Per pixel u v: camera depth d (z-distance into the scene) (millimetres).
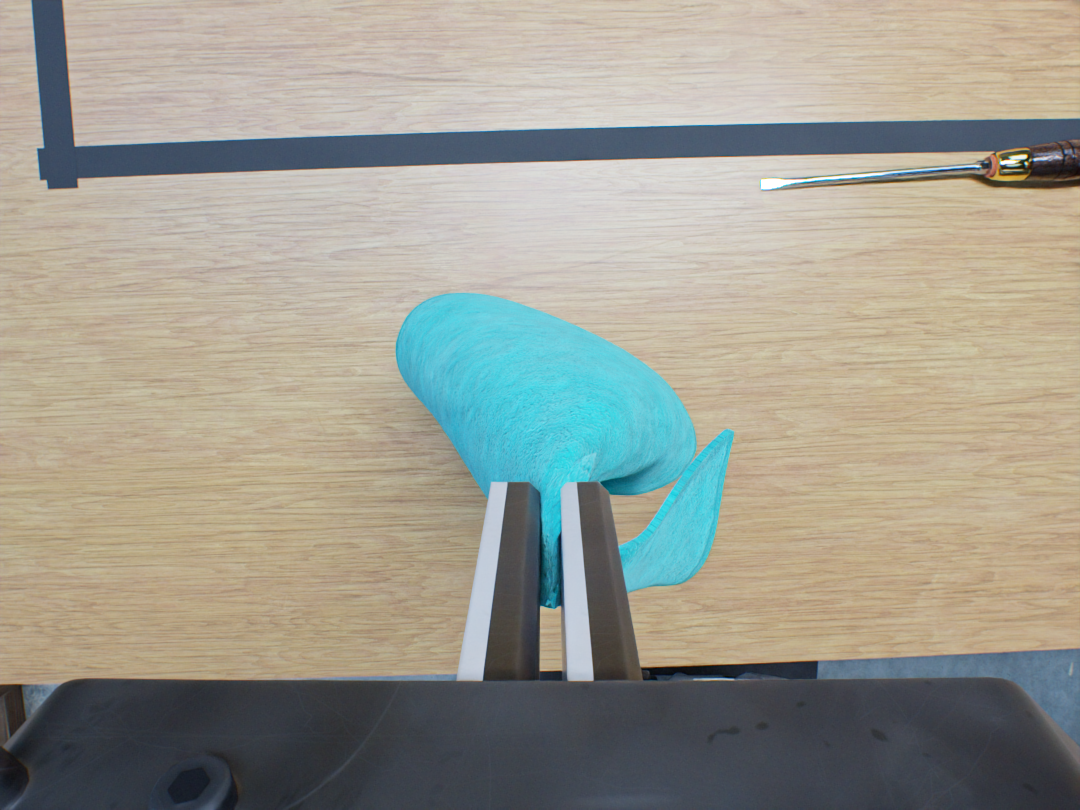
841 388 469
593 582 95
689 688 62
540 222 455
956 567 485
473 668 79
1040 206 456
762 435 473
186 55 442
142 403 468
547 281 460
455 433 220
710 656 491
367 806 52
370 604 485
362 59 443
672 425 218
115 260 456
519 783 54
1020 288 462
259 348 464
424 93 445
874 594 487
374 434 471
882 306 463
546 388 171
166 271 458
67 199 452
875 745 57
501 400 178
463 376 219
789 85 446
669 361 467
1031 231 458
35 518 477
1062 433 474
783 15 441
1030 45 444
